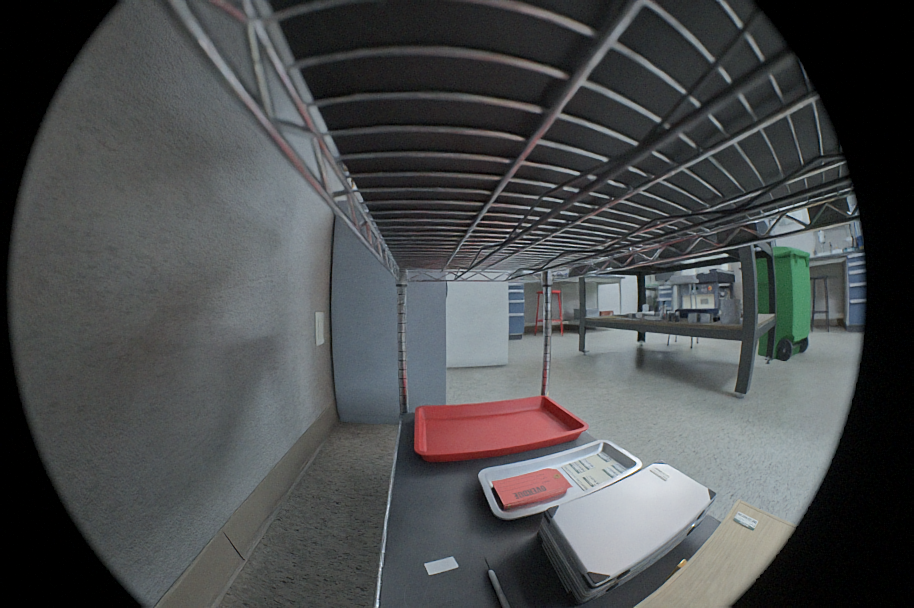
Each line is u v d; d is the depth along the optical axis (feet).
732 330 1.788
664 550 0.238
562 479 0.947
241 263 1.210
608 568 0.269
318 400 2.323
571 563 0.367
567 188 0.538
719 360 3.022
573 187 0.539
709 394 1.976
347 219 0.550
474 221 0.813
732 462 0.652
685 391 2.410
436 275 2.976
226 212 1.017
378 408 2.837
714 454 0.913
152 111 0.314
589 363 5.227
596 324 5.599
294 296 1.964
